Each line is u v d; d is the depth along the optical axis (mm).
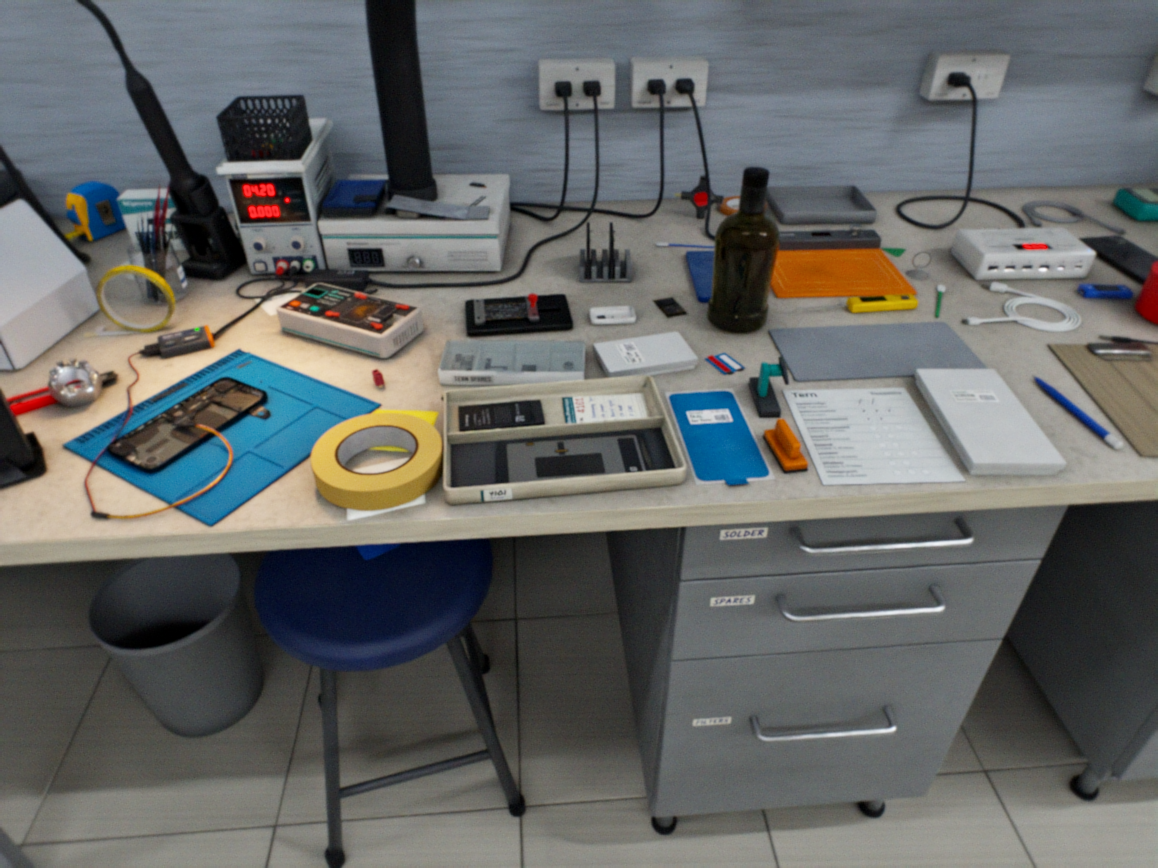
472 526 772
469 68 1285
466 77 1293
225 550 766
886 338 1028
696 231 1316
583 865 1262
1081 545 1281
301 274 1192
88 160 1324
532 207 1404
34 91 1256
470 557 1115
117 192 1301
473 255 1170
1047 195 1440
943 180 1461
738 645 955
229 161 1088
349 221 1140
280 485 804
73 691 1523
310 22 1229
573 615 1669
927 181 1459
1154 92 1363
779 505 787
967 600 937
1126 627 1192
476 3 1231
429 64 1277
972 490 796
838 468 820
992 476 811
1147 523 1141
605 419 884
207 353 1011
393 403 920
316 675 1550
